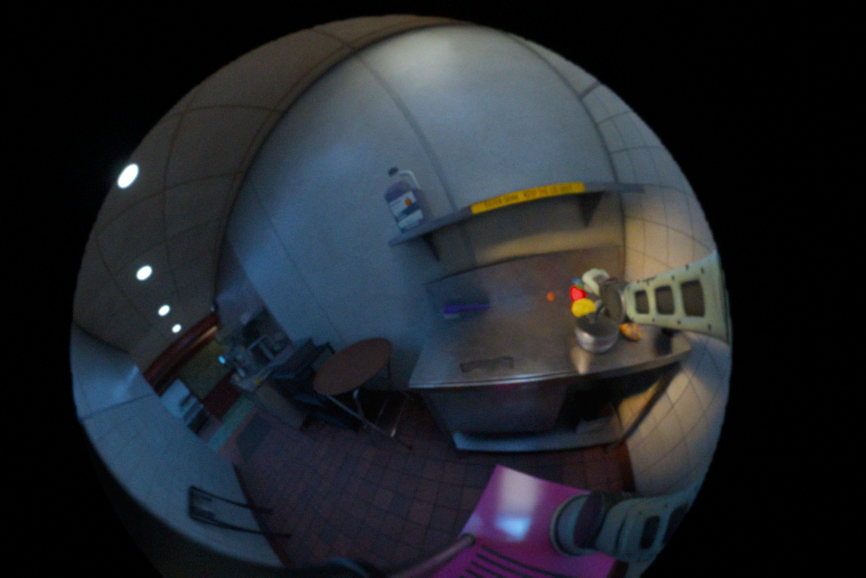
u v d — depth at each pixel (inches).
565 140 8.31
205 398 132.03
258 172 26.15
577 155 9.05
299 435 76.86
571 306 20.45
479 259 29.22
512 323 24.00
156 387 76.81
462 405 24.77
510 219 22.39
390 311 44.86
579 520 5.41
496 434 34.38
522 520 11.20
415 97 11.53
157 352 56.91
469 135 15.00
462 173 20.17
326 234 35.85
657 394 8.28
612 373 10.76
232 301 78.57
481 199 22.12
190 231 26.85
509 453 35.60
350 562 2.05
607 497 4.26
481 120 12.26
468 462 39.05
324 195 29.20
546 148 11.30
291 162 24.08
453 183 21.87
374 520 34.16
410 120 15.30
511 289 29.30
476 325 28.04
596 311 9.26
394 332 49.12
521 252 25.16
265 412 117.05
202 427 193.32
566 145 8.91
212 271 61.32
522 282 27.54
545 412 19.54
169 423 35.41
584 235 17.47
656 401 9.34
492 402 22.03
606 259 16.72
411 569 3.00
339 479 48.98
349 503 40.46
